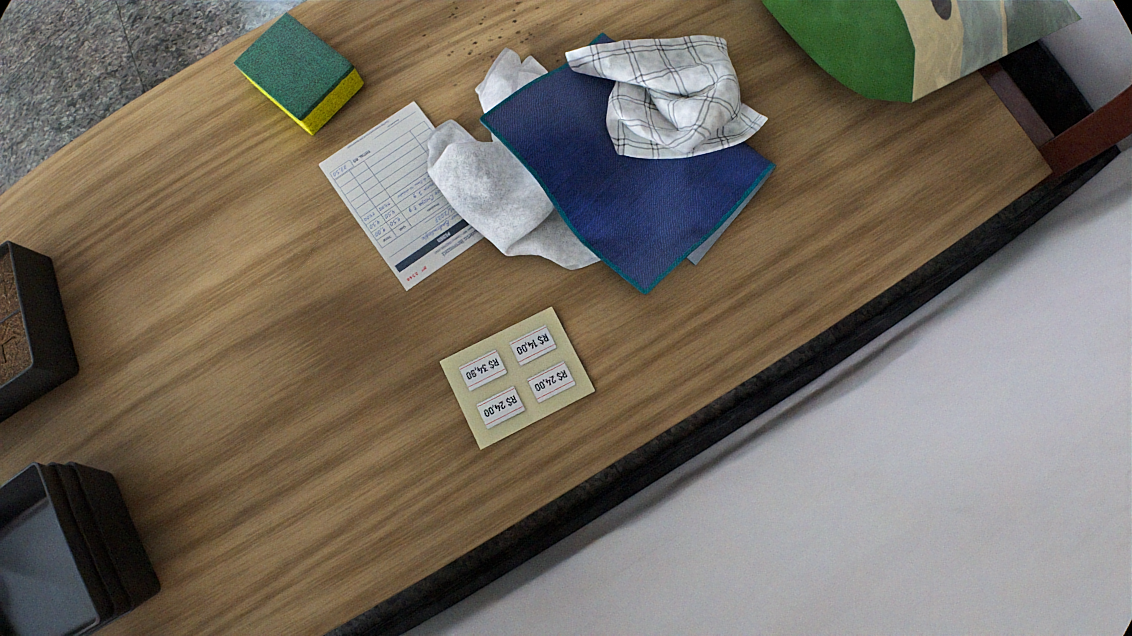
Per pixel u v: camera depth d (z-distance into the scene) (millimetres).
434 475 433
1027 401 211
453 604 530
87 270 464
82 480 382
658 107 475
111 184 481
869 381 421
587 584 349
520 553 539
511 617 373
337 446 436
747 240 472
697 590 242
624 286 463
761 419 541
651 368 450
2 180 699
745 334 456
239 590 413
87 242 470
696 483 444
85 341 451
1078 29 603
